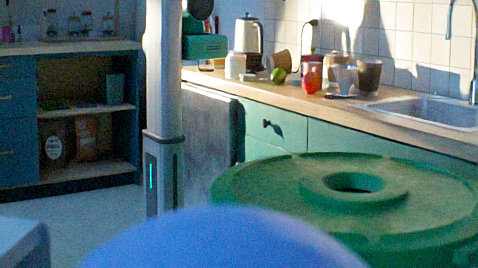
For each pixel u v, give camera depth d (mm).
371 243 1051
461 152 1583
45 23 4276
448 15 1994
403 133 1759
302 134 2230
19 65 3813
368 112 1961
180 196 2303
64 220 3685
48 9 4354
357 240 1057
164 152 2249
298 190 1343
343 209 1225
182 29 2361
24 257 1054
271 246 451
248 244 447
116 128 4812
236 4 3619
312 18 3000
